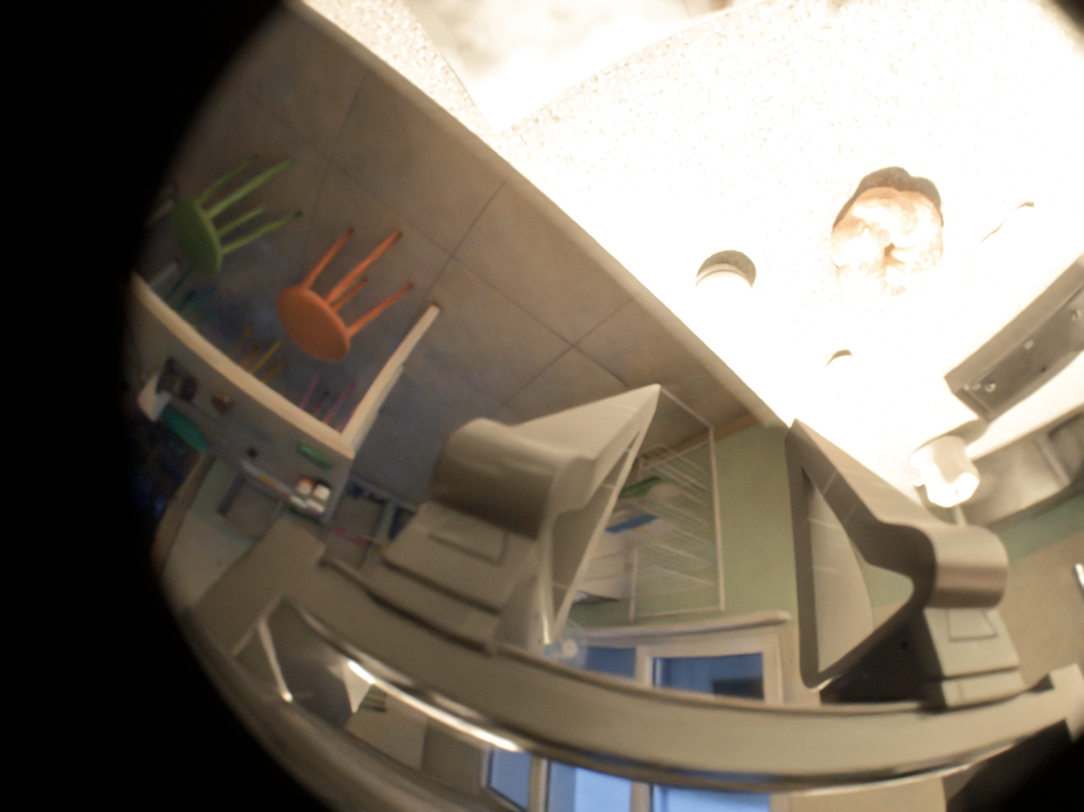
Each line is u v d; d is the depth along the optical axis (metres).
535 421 0.075
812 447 0.100
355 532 2.307
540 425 0.074
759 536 1.380
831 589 0.080
